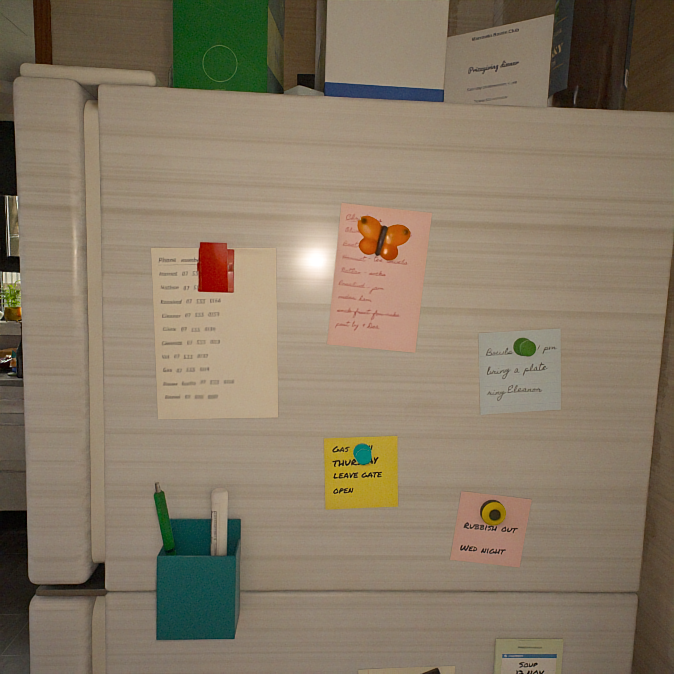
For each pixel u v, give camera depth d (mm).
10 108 3401
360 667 577
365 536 561
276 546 557
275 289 527
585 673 591
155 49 1198
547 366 550
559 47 594
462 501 561
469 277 536
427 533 564
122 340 525
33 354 522
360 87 592
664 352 615
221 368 533
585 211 534
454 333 541
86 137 514
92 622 568
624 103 707
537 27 651
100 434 546
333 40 584
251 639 567
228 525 547
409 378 544
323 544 559
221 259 503
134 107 501
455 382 547
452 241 531
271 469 547
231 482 547
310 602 565
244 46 535
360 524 559
